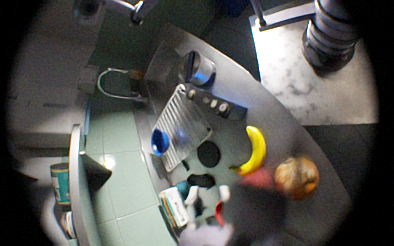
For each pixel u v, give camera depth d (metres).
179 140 0.497
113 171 0.423
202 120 0.411
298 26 0.298
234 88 0.328
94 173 0.343
